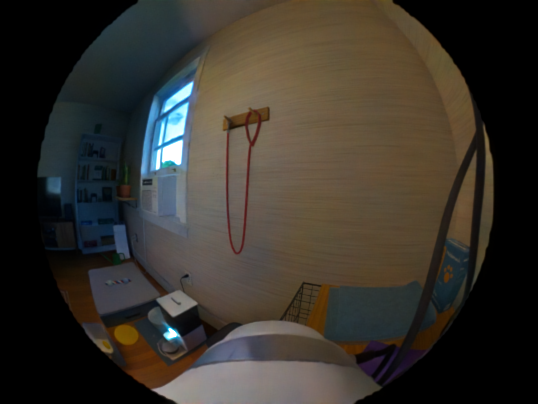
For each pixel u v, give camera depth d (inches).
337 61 18.69
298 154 22.48
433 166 12.91
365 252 17.74
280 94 23.75
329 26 18.18
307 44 20.85
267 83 24.94
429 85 11.13
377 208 17.22
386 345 5.75
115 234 55.30
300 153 22.34
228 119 26.82
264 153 25.18
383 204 16.83
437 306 6.04
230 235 26.52
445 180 11.82
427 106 12.30
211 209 31.02
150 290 35.52
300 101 22.13
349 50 17.35
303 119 22.00
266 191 24.99
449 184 11.40
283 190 23.62
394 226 15.95
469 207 7.30
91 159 53.60
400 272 14.85
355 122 18.37
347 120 18.90
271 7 24.31
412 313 7.14
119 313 20.89
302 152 22.19
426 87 11.61
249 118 25.92
